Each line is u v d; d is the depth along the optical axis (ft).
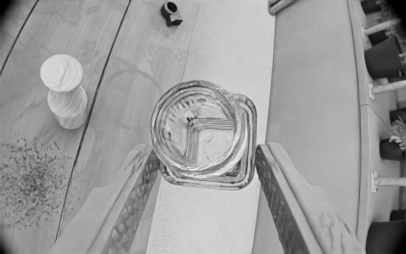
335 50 4.477
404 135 3.193
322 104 4.474
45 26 1.026
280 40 6.216
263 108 5.815
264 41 6.218
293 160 4.756
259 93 5.797
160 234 3.853
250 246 5.011
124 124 1.216
